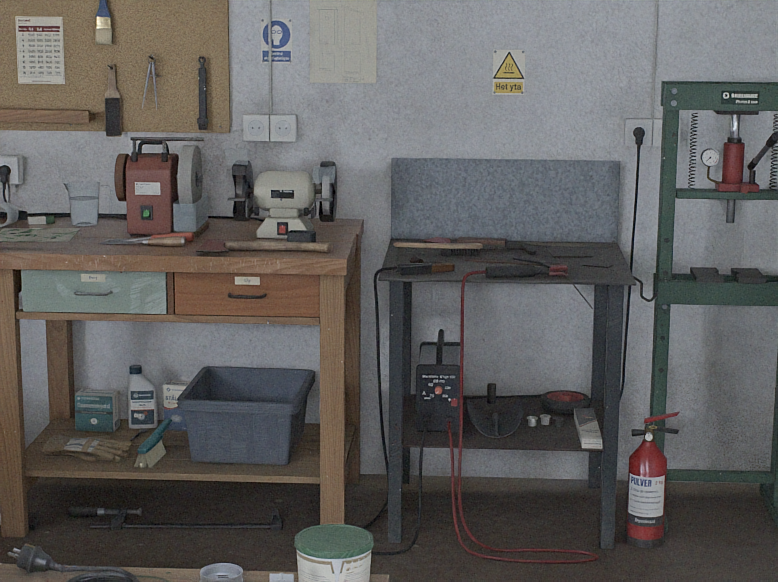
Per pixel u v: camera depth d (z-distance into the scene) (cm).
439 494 505.5
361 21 493.8
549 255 478.4
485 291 509.6
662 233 470.6
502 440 463.7
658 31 489.2
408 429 473.8
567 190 498.4
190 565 445.8
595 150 498.0
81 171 509.2
